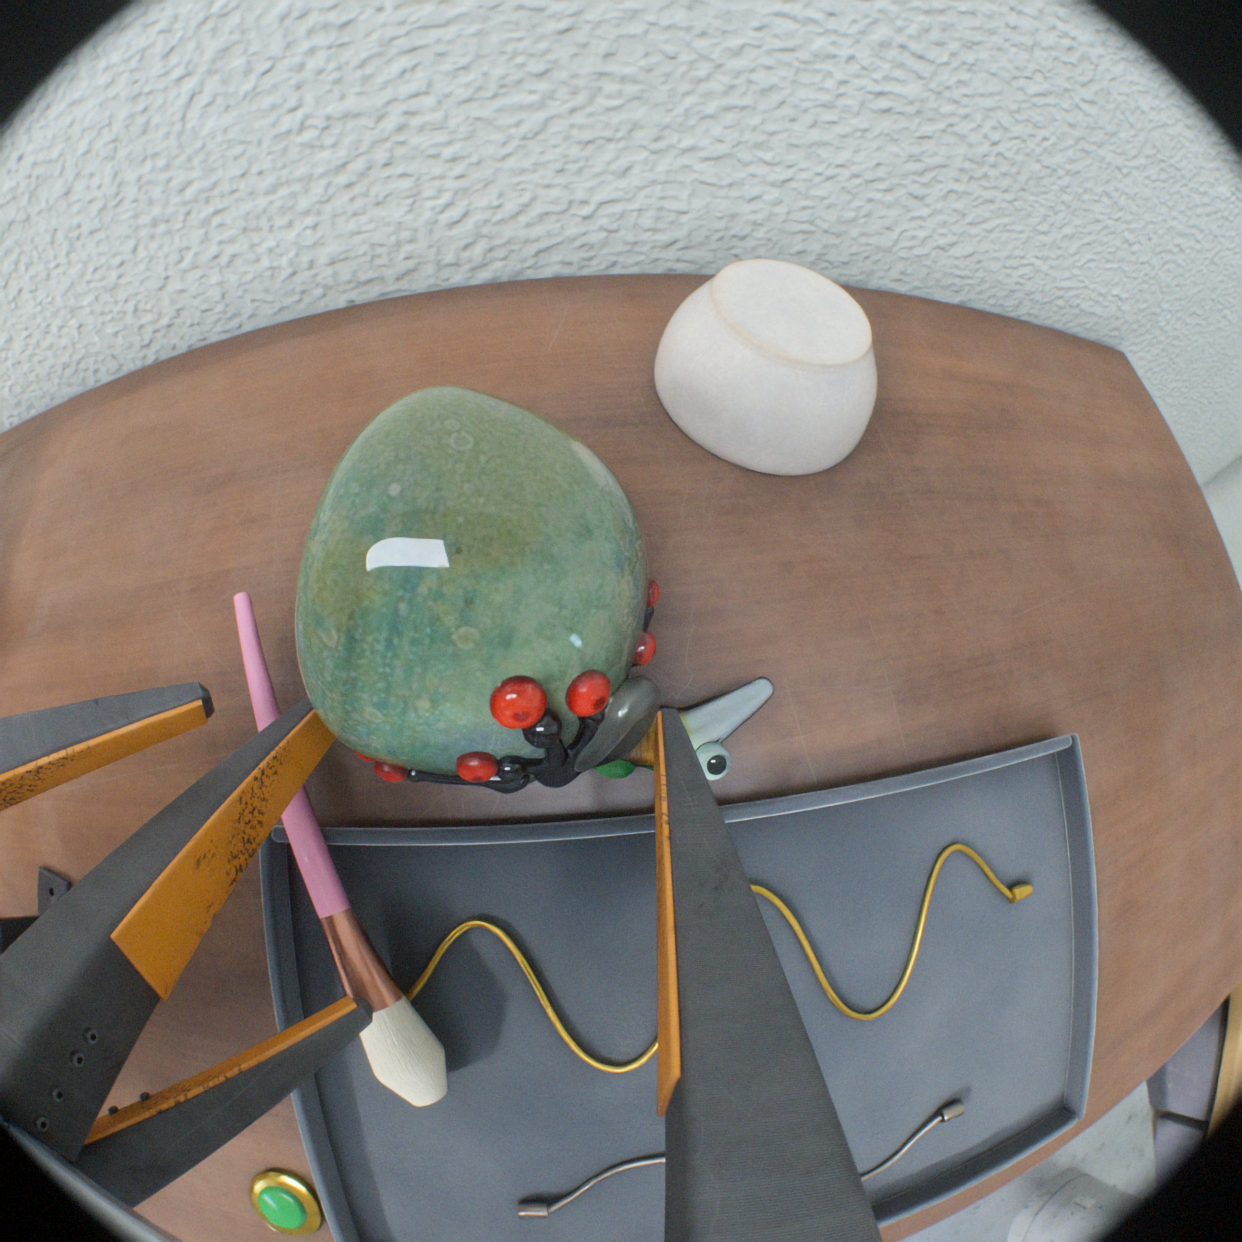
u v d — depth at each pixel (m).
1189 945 0.151
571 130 0.178
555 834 0.151
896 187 0.206
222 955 0.142
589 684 0.112
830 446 0.203
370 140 0.162
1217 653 0.209
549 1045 0.140
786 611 0.197
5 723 0.063
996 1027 0.141
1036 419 0.249
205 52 0.093
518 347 0.233
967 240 0.234
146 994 0.060
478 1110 0.129
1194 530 0.240
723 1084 0.050
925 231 0.232
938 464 0.227
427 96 0.149
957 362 0.256
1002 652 0.198
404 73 0.136
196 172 0.143
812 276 0.195
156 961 0.064
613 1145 0.127
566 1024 0.142
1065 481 0.235
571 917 0.154
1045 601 0.208
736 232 0.240
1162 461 0.258
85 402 0.218
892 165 0.193
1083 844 0.156
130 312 0.195
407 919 0.150
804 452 0.203
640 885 0.159
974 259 0.247
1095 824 0.174
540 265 0.250
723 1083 0.051
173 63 0.090
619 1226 0.114
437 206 0.204
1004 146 0.167
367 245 0.215
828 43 0.134
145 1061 0.119
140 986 0.059
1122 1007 0.143
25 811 0.145
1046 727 0.188
